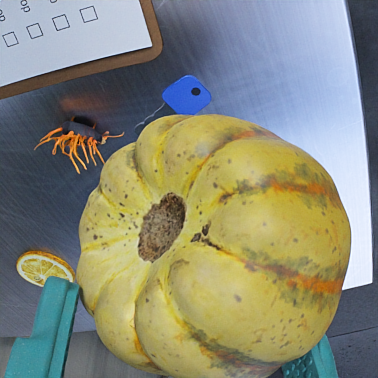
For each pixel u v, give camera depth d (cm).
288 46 19.5
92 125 23.3
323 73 20.4
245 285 9.1
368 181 25.7
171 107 22.1
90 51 19.5
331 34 18.8
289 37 19.1
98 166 25.6
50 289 11.2
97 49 19.5
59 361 9.4
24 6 17.7
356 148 23.8
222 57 20.1
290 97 21.6
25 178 26.5
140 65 20.6
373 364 268.2
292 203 9.7
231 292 9.0
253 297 9.1
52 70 20.3
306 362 12.8
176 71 20.8
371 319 215.0
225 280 9.2
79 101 22.2
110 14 18.1
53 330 10.1
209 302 9.1
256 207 9.5
